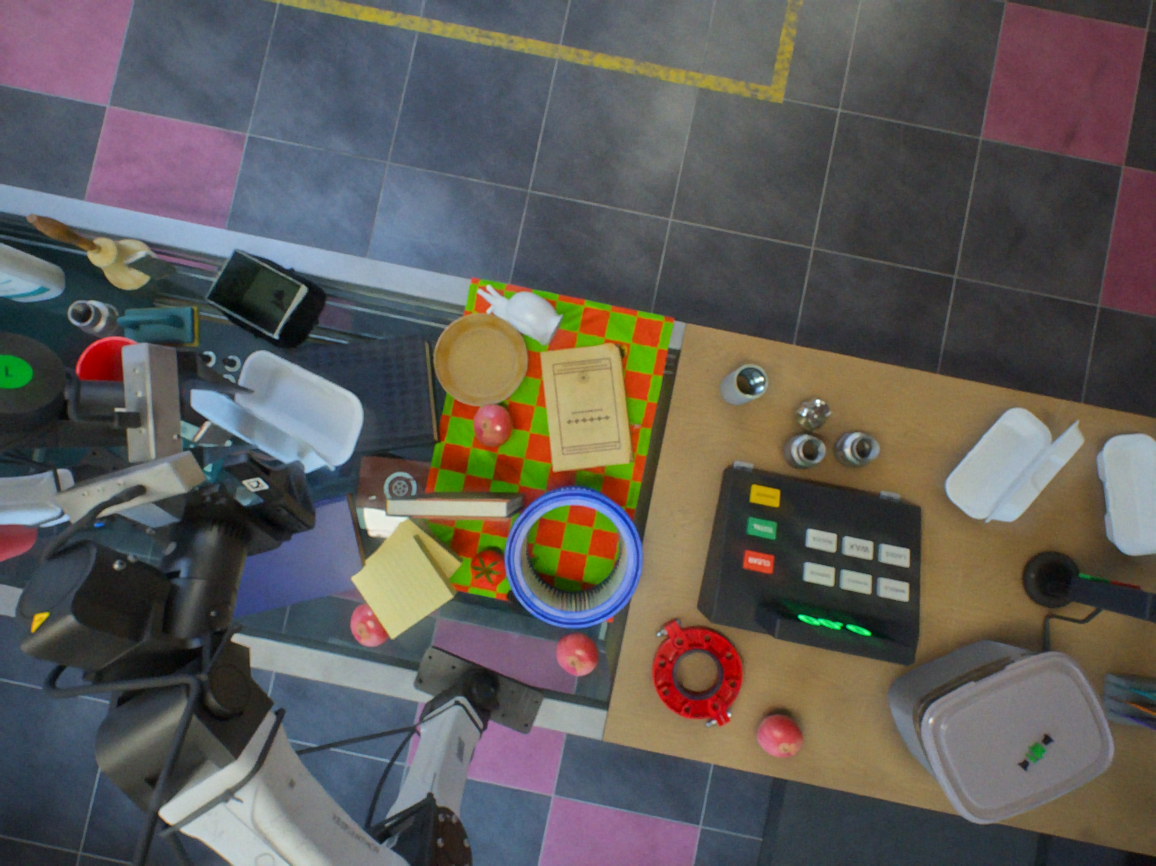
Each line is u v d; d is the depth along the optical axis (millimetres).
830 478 857
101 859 1764
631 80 1855
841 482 857
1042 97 1852
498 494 774
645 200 1840
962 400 861
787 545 790
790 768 841
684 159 1845
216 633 381
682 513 855
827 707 844
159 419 408
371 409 820
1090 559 852
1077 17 1862
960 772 720
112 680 349
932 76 1855
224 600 409
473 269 1832
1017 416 838
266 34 1862
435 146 1848
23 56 1860
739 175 1843
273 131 1850
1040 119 1850
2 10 1866
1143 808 838
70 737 1778
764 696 845
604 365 839
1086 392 1816
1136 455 849
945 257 1833
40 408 362
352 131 1850
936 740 726
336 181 1844
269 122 1851
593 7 1865
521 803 1769
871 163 1844
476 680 799
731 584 771
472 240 1836
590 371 839
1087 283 1829
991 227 1836
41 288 836
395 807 525
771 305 1827
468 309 866
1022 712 723
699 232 1836
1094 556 852
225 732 340
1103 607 721
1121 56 1857
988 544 853
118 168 1846
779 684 846
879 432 860
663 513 855
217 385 523
